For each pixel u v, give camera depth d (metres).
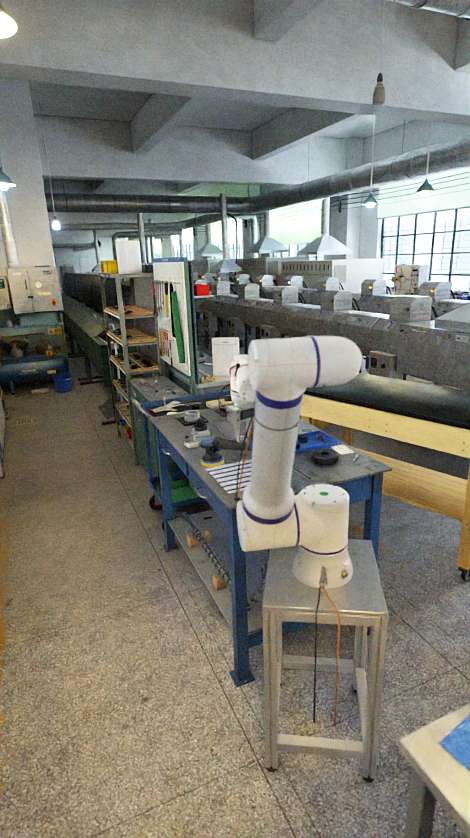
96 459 4.452
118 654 2.228
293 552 1.742
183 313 3.316
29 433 5.198
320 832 1.515
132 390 3.983
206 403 3.268
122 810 1.593
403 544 3.002
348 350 1.120
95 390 6.873
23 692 2.045
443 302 5.866
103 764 1.741
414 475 3.073
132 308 4.438
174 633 2.343
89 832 1.534
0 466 4.095
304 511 1.500
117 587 2.688
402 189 10.288
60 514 3.493
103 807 1.604
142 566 2.866
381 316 4.831
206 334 9.425
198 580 2.725
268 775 1.687
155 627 2.385
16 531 3.287
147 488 3.851
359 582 1.571
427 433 2.534
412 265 8.888
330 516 1.490
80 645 2.288
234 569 1.886
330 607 1.463
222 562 2.536
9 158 6.404
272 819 1.554
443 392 2.893
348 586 1.554
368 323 4.816
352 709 1.922
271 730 1.644
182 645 2.268
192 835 1.518
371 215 11.331
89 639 2.322
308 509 1.503
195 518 2.977
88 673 2.130
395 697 1.968
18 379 6.771
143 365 4.221
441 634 2.285
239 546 1.863
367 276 10.350
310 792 1.629
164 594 2.620
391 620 2.382
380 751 1.756
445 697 1.961
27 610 2.531
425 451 4.399
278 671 1.938
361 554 1.718
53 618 2.468
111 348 5.059
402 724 1.854
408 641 2.250
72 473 4.171
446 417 2.454
